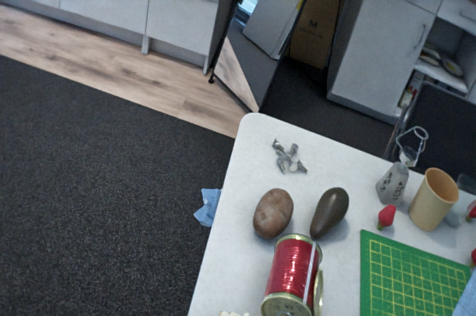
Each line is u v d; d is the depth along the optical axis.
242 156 0.937
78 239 1.528
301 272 0.658
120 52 2.417
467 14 2.079
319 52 2.819
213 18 2.231
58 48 2.300
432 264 0.853
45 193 1.622
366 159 1.047
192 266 1.591
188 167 1.937
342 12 2.687
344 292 0.757
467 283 0.838
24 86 2.012
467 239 0.941
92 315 1.345
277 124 1.048
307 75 2.768
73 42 2.374
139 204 1.722
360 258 0.821
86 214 1.615
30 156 1.725
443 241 0.915
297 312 0.645
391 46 2.290
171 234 1.665
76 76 2.170
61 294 1.359
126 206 1.697
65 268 1.431
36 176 1.664
